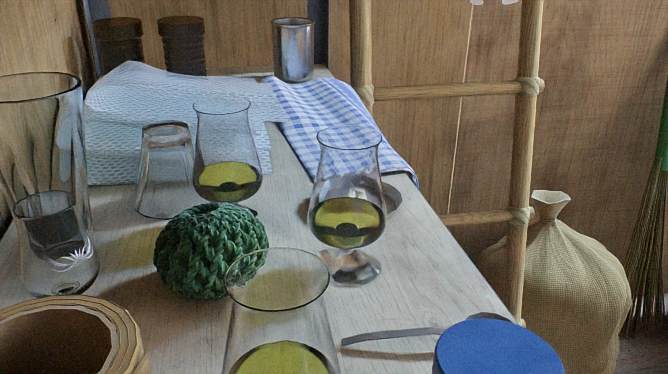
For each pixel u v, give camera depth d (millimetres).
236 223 449
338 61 1383
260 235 463
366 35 1119
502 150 1598
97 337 312
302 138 786
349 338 420
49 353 319
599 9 1463
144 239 550
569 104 1574
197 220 446
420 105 1482
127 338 288
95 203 614
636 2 1476
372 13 1347
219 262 429
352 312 455
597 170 1700
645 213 1661
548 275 1436
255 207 610
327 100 920
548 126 1593
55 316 310
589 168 1690
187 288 436
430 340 426
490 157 1600
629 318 1890
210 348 416
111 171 674
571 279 1434
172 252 435
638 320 1881
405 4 1353
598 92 1576
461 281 494
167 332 431
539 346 291
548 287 1425
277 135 800
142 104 685
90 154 636
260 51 1333
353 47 1129
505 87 1215
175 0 1245
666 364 1701
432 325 442
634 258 1691
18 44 688
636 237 1693
